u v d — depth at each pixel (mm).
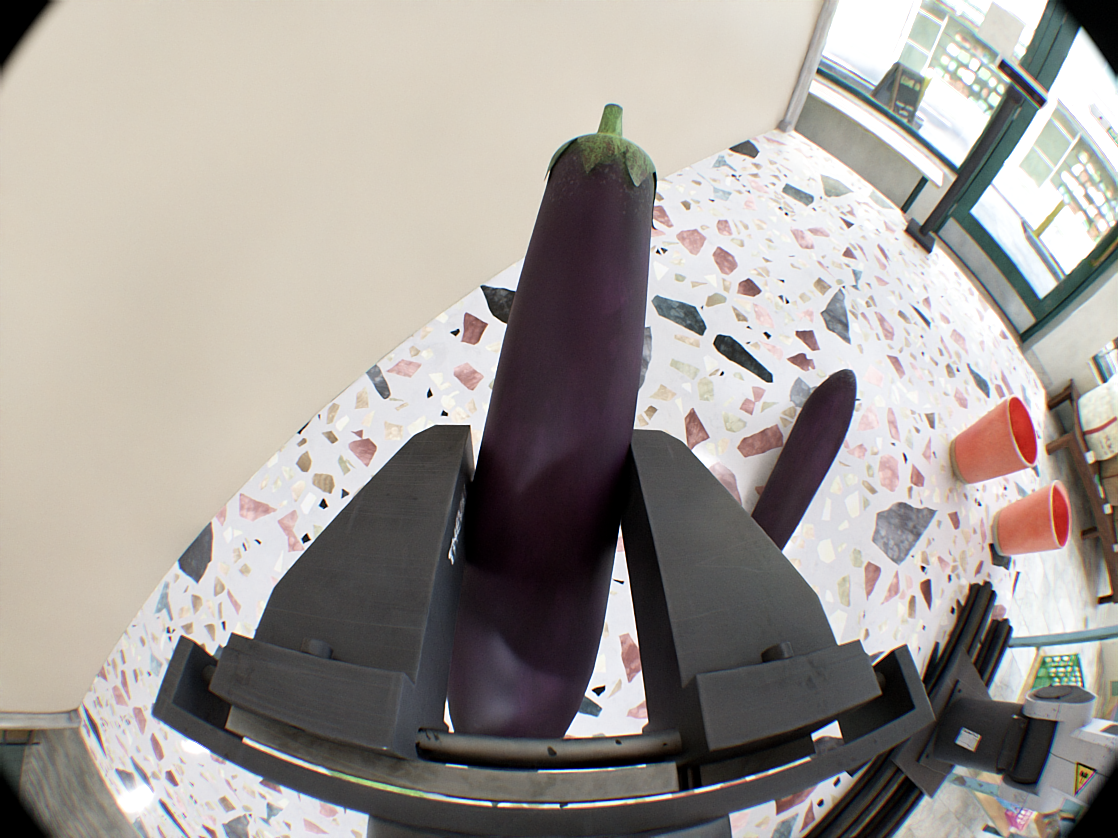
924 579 260
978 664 203
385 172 211
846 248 410
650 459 102
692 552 78
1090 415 690
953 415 323
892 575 266
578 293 93
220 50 76
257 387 252
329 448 316
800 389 333
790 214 427
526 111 242
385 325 319
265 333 228
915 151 1181
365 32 122
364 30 121
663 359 344
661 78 288
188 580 265
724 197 432
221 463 264
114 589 201
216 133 110
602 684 250
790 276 384
